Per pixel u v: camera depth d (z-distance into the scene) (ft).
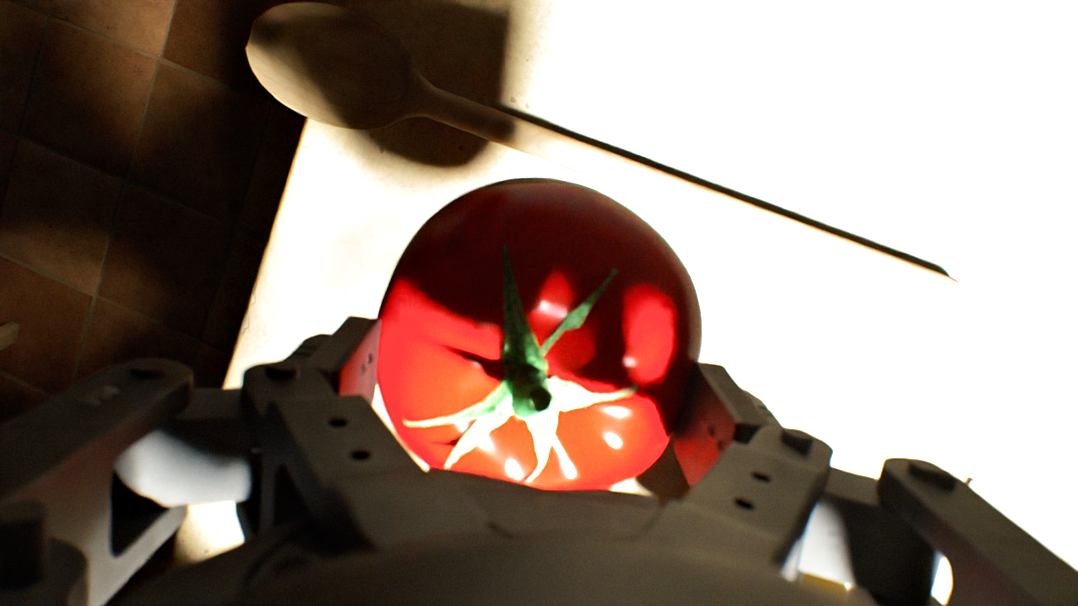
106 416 0.313
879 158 0.955
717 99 0.976
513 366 0.497
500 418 0.507
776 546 0.238
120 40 4.247
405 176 1.056
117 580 0.325
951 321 0.968
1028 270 0.945
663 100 0.987
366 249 1.079
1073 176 0.923
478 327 0.484
